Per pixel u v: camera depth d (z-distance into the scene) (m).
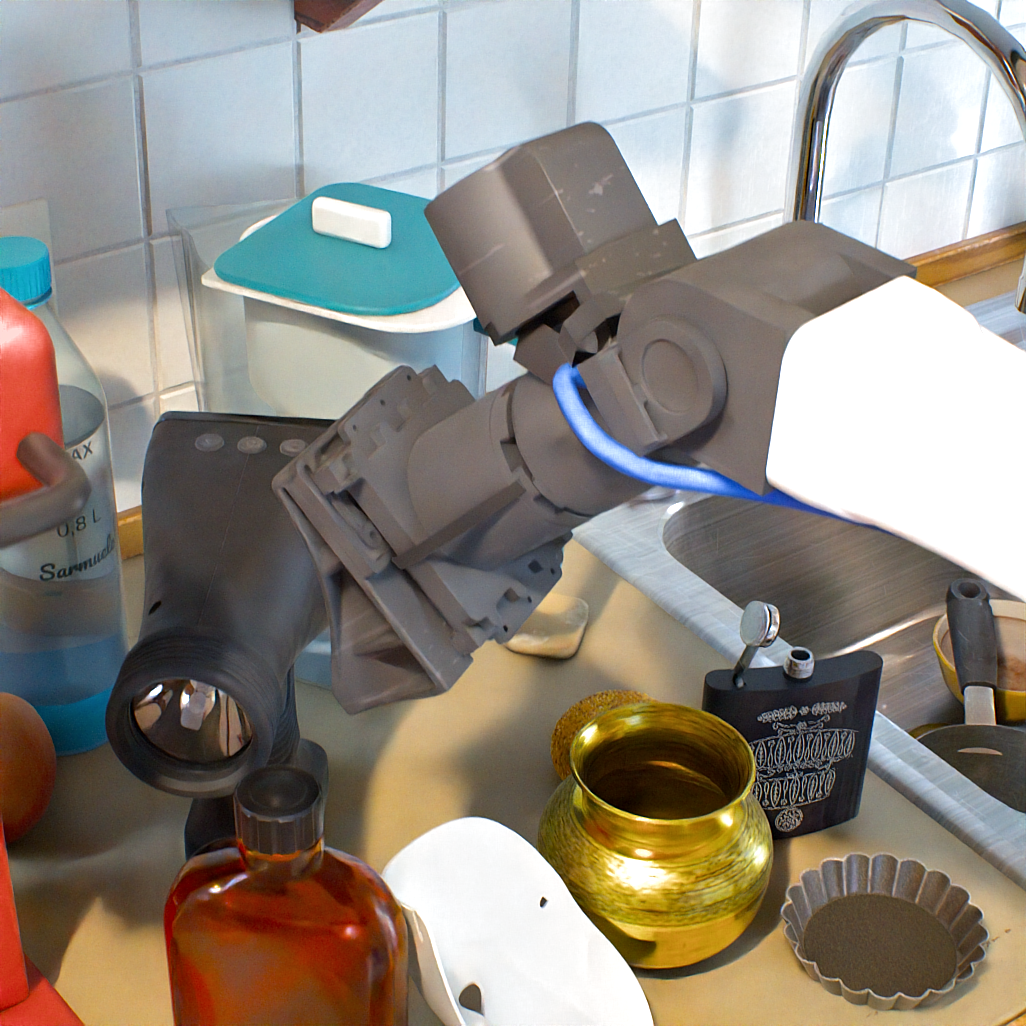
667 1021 0.912
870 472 0.581
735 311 0.589
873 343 0.575
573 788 0.936
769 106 1.371
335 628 0.771
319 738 1.078
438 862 0.846
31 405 0.596
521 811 1.033
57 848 0.999
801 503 0.620
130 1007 0.910
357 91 1.166
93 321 1.133
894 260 0.619
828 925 0.964
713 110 1.341
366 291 0.971
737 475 0.613
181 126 1.107
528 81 1.237
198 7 1.078
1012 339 1.494
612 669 1.136
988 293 1.555
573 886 0.905
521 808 1.035
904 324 0.586
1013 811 1.036
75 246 1.103
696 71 1.315
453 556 0.727
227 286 0.986
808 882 0.974
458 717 1.096
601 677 1.130
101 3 1.043
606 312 0.633
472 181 0.666
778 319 0.583
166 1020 0.904
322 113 1.159
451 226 0.676
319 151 1.170
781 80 1.368
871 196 1.476
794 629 1.402
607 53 1.264
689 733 0.946
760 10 1.324
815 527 1.370
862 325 0.584
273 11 1.107
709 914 0.896
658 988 0.929
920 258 1.535
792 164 1.275
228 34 1.097
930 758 1.072
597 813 0.903
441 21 1.179
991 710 1.267
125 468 1.194
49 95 1.051
